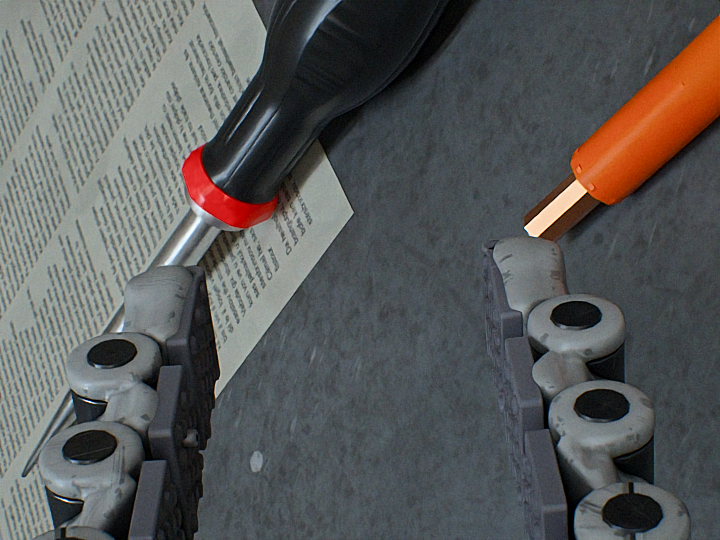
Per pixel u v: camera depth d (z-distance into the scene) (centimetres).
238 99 45.8
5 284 55.4
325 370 40.9
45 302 53.0
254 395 43.2
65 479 23.8
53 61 55.0
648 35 34.0
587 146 33.0
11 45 57.8
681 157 32.8
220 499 43.7
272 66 39.5
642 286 33.1
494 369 28.4
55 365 51.9
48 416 51.7
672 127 31.7
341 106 39.7
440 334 37.7
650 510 21.9
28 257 54.4
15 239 55.3
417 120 39.5
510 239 28.3
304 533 40.6
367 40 37.9
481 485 35.9
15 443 53.2
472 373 36.7
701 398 31.5
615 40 34.7
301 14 38.1
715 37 30.7
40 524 51.1
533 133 36.3
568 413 24.0
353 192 41.1
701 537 31.0
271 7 45.2
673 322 32.3
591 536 21.7
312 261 42.0
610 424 23.7
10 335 54.6
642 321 33.0
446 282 37.8
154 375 26.2
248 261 44.2
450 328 37.5
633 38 34.3
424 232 38.7
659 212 33.0
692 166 32.5
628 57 34.3
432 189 38.7
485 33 38.0
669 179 33.0
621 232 33.8
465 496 36.3
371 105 41.0
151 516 23.0
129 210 49.6
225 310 44.8
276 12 39.0
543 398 24.8
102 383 25.8
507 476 35.4
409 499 37.7
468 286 37.2
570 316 26.1
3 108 57.5
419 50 39.0
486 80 37.7
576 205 33.6
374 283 39.9
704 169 32.3
